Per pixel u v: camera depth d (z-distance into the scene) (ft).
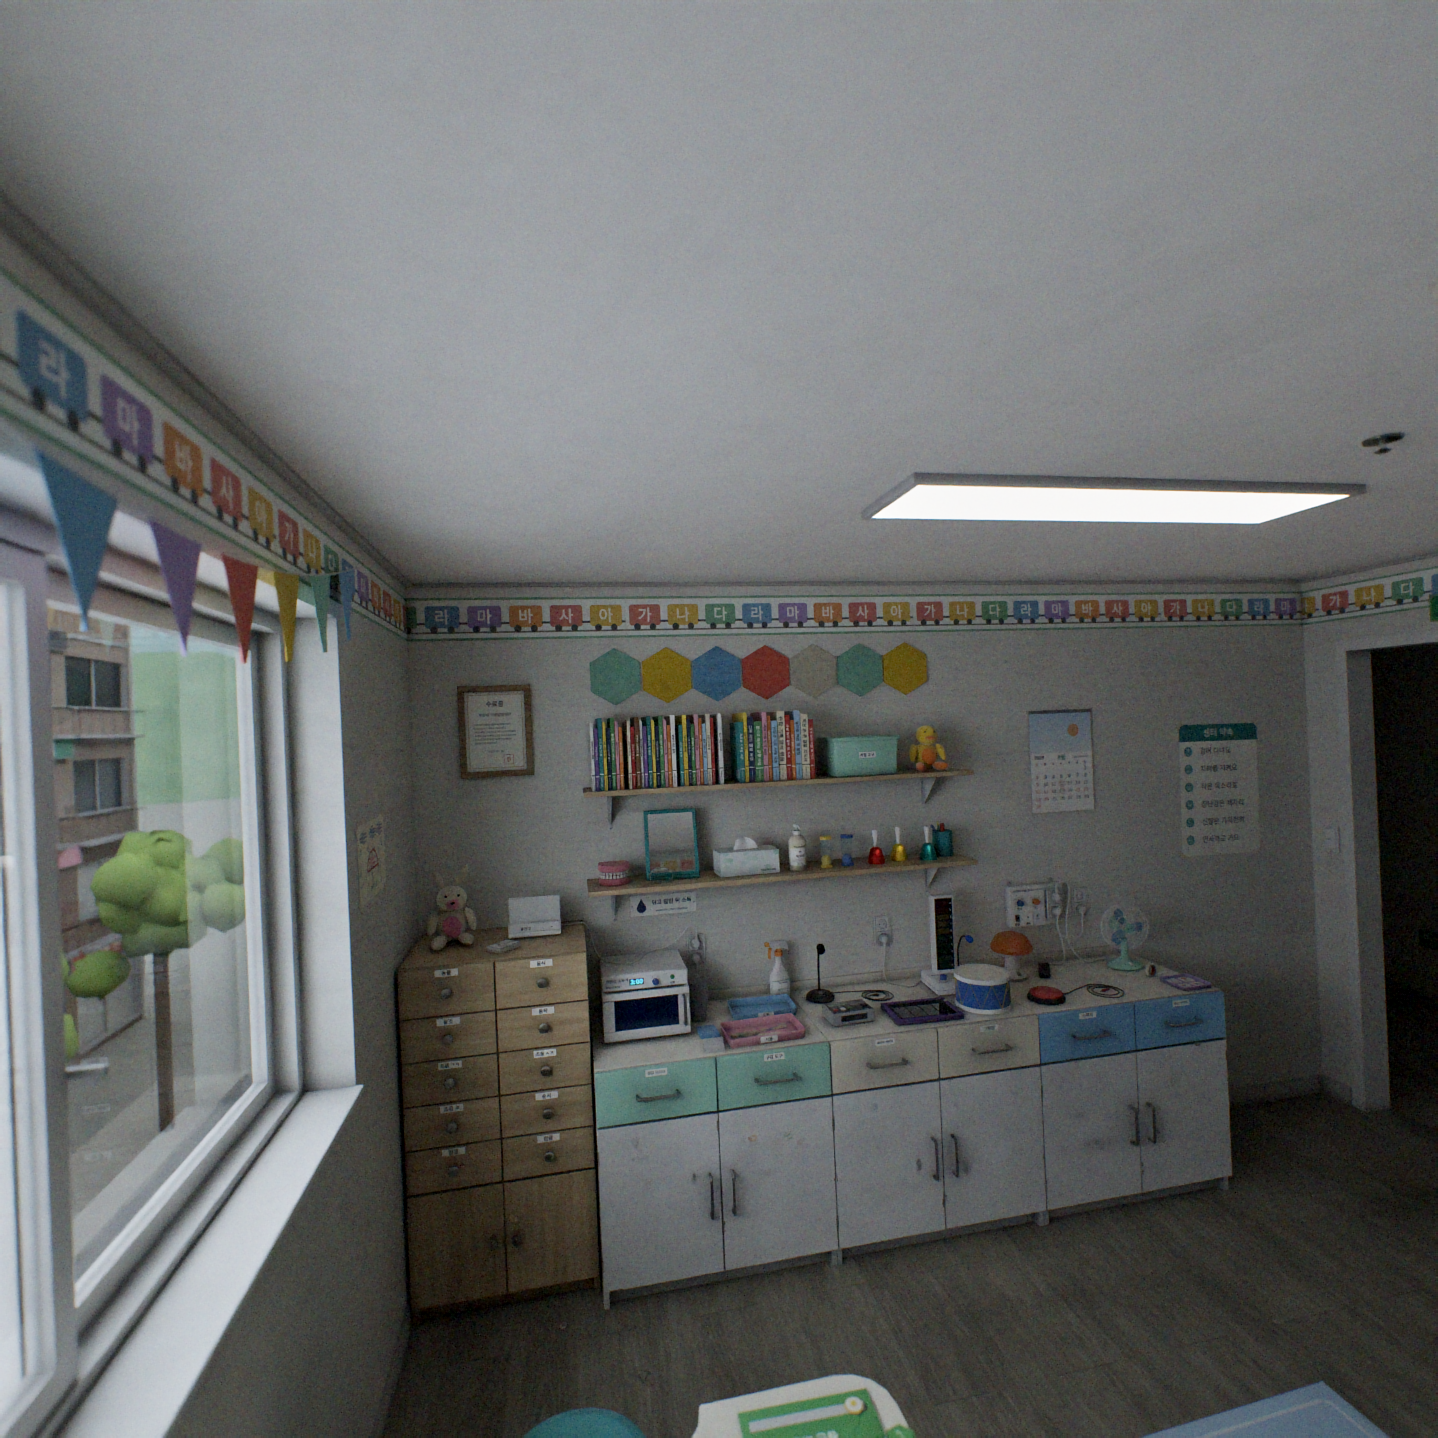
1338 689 11.205
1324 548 9.279
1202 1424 6.358
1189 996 9.284
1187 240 3.003
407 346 3.569
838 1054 8.370
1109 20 2.027
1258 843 11.520
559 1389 6.977
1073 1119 8.937
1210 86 2.258
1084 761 10.911
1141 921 10.279
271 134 2.291
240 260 2.882
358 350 3.587
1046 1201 8.869
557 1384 7.032
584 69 2.111
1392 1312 7.456
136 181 2.458
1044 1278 8.092
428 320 3.353
